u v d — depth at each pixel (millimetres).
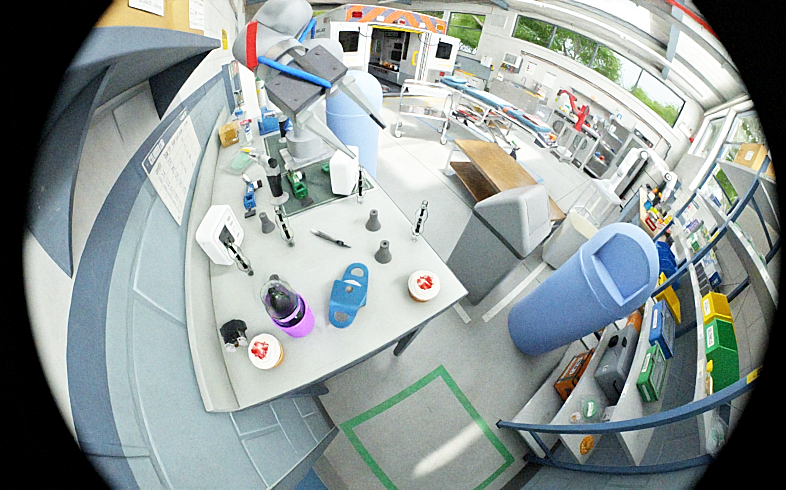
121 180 133
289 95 209
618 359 628
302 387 326
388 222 579
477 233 1141
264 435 301
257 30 141
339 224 553
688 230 546
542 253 1849
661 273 728
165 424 90
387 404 1004
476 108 4042
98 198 80
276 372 321
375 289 459
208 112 662
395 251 525
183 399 155
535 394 975
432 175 2311
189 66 210
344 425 895
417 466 785
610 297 641
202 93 554
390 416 963
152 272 205
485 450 850
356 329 401
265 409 387
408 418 966
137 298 149
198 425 149
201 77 514
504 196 980
